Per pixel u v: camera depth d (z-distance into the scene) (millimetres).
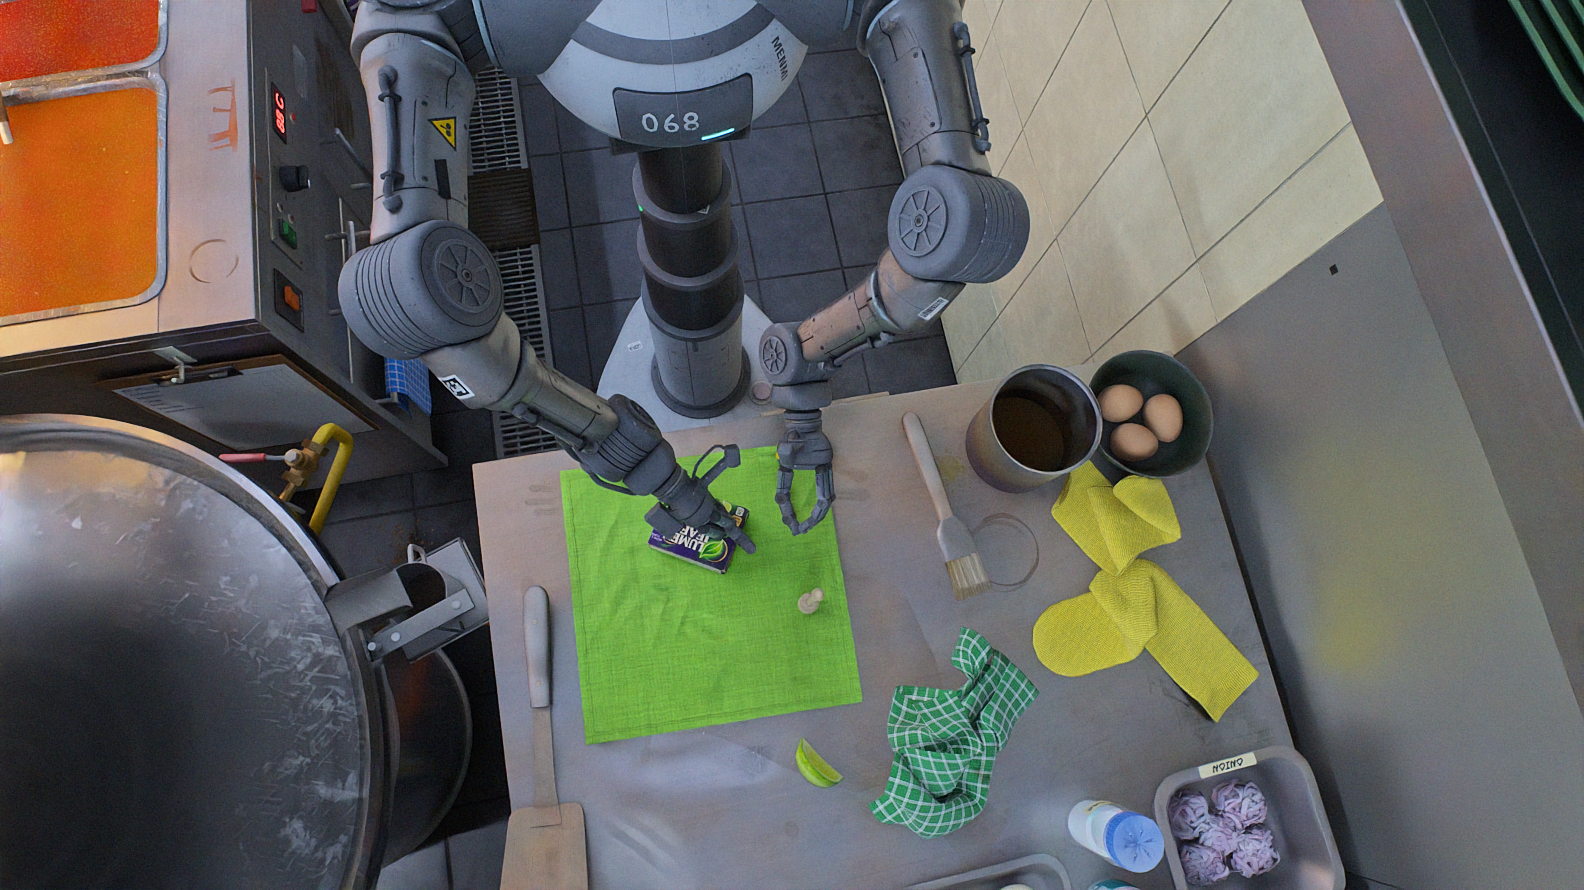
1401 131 318
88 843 773
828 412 956
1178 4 912
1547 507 286
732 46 635
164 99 1006
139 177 993
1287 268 822
